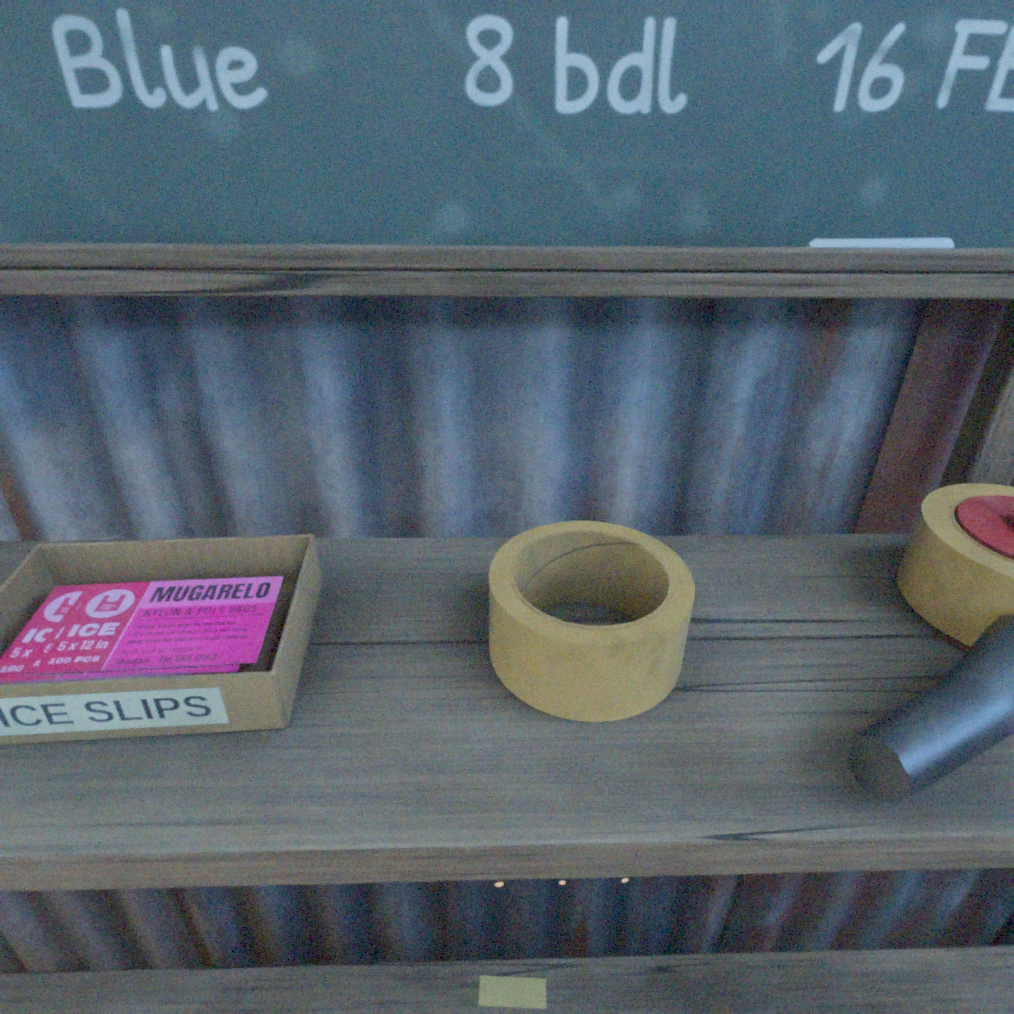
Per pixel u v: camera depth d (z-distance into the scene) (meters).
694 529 0.578
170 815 0.281
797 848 0.278
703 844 0.275
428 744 0.313
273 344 0.487
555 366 0.486
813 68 0.316
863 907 0.884
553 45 0.308
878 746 0.269
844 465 0.535
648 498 0.546
